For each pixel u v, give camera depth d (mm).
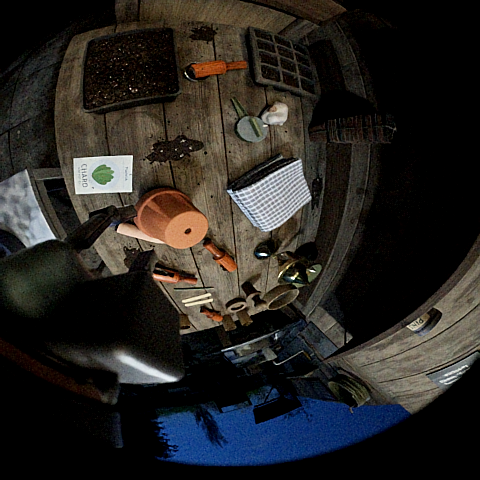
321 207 478
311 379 772
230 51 167
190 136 257
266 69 185
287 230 463
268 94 253
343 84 207
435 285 106
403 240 254
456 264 73
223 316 574
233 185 324
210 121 253
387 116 152
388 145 224
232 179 330
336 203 415
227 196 344
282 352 1321
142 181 264
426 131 123
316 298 623
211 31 115
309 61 180
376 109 198
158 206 200
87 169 207
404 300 230
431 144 127
